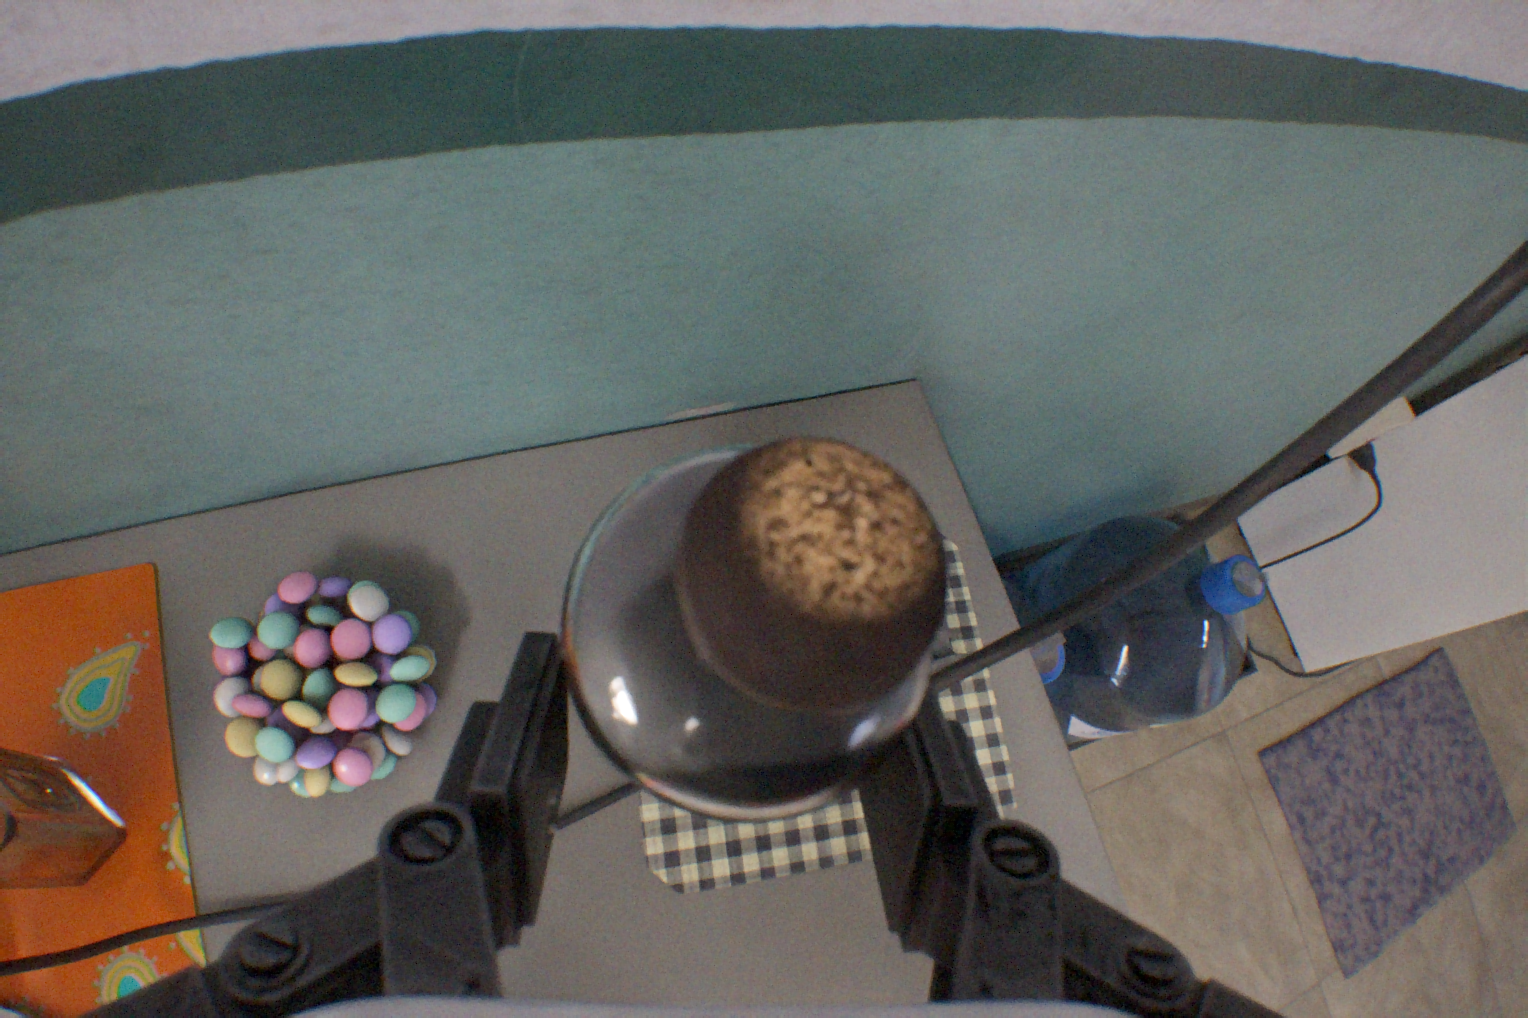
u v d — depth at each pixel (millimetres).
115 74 164
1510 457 1024
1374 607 1275
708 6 207
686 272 317
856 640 77
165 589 344
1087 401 646
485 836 106
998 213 347
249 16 166
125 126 177
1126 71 280
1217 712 1382
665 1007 75
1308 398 913
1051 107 289
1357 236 490
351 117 202
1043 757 417
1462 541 1114
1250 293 530
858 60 241
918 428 474
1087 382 601
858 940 362
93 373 252
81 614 329
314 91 190
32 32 143
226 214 215
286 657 327
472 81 205
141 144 184
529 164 239
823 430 458
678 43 215
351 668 314
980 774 127
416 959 82
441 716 355
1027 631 191
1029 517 1045
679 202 278
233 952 84
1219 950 1221
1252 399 824
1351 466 1271
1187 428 853
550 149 237
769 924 356
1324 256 506
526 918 116
